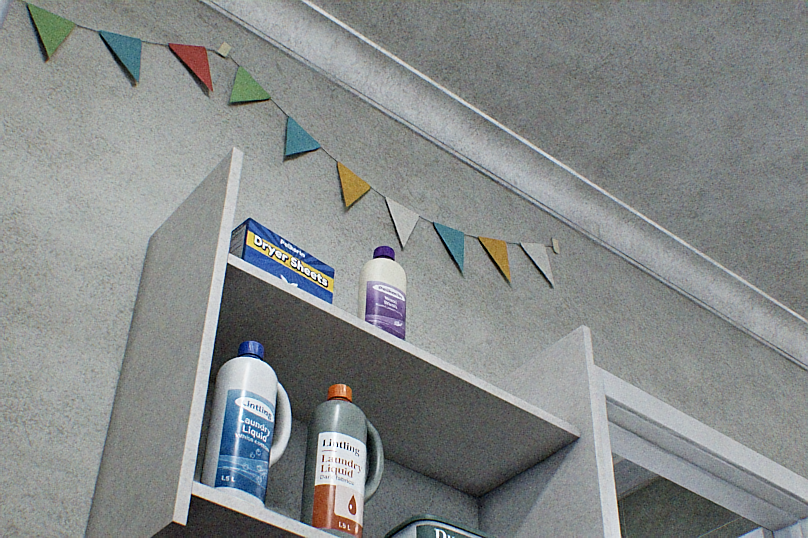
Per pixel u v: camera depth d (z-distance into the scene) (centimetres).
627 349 269.9
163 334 166.3
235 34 236.4
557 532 189.7
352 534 155.0
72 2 210.4
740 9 243.0
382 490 197.1
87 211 187.3
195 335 155.7
